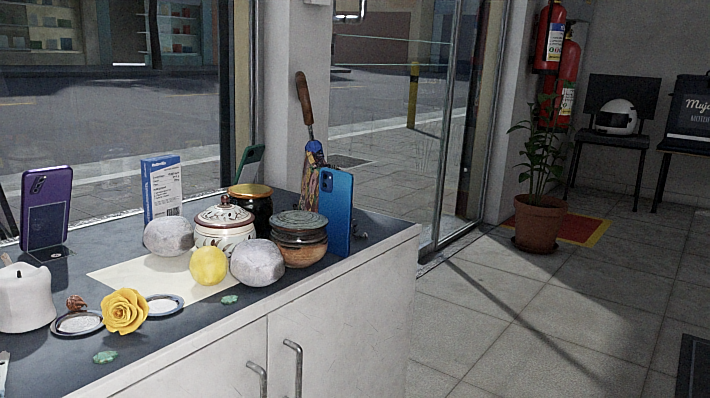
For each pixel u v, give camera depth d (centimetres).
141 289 82.7
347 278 99.3
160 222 93.6
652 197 380.7
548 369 166.3
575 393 155.1
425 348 174.3
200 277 82.3
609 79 369.6
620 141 338.6
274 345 85.1
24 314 68.6
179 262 93.4
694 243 290.8
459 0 226.1
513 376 161.7
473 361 168.4
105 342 68.1
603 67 382.7
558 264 251.0
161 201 110.5
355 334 106.2
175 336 70.3
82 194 318.6
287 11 131.5
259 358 82.6
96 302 78.1
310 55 141.1
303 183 122.7
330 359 100.3
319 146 133.6
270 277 83.1
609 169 394.1
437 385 155.4
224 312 77.2
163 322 73.6
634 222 322.9
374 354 115.0
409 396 149.8
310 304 91.1
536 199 277.5
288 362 89.2
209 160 425.3
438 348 174.7
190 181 360.8
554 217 255.6
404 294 121.3
